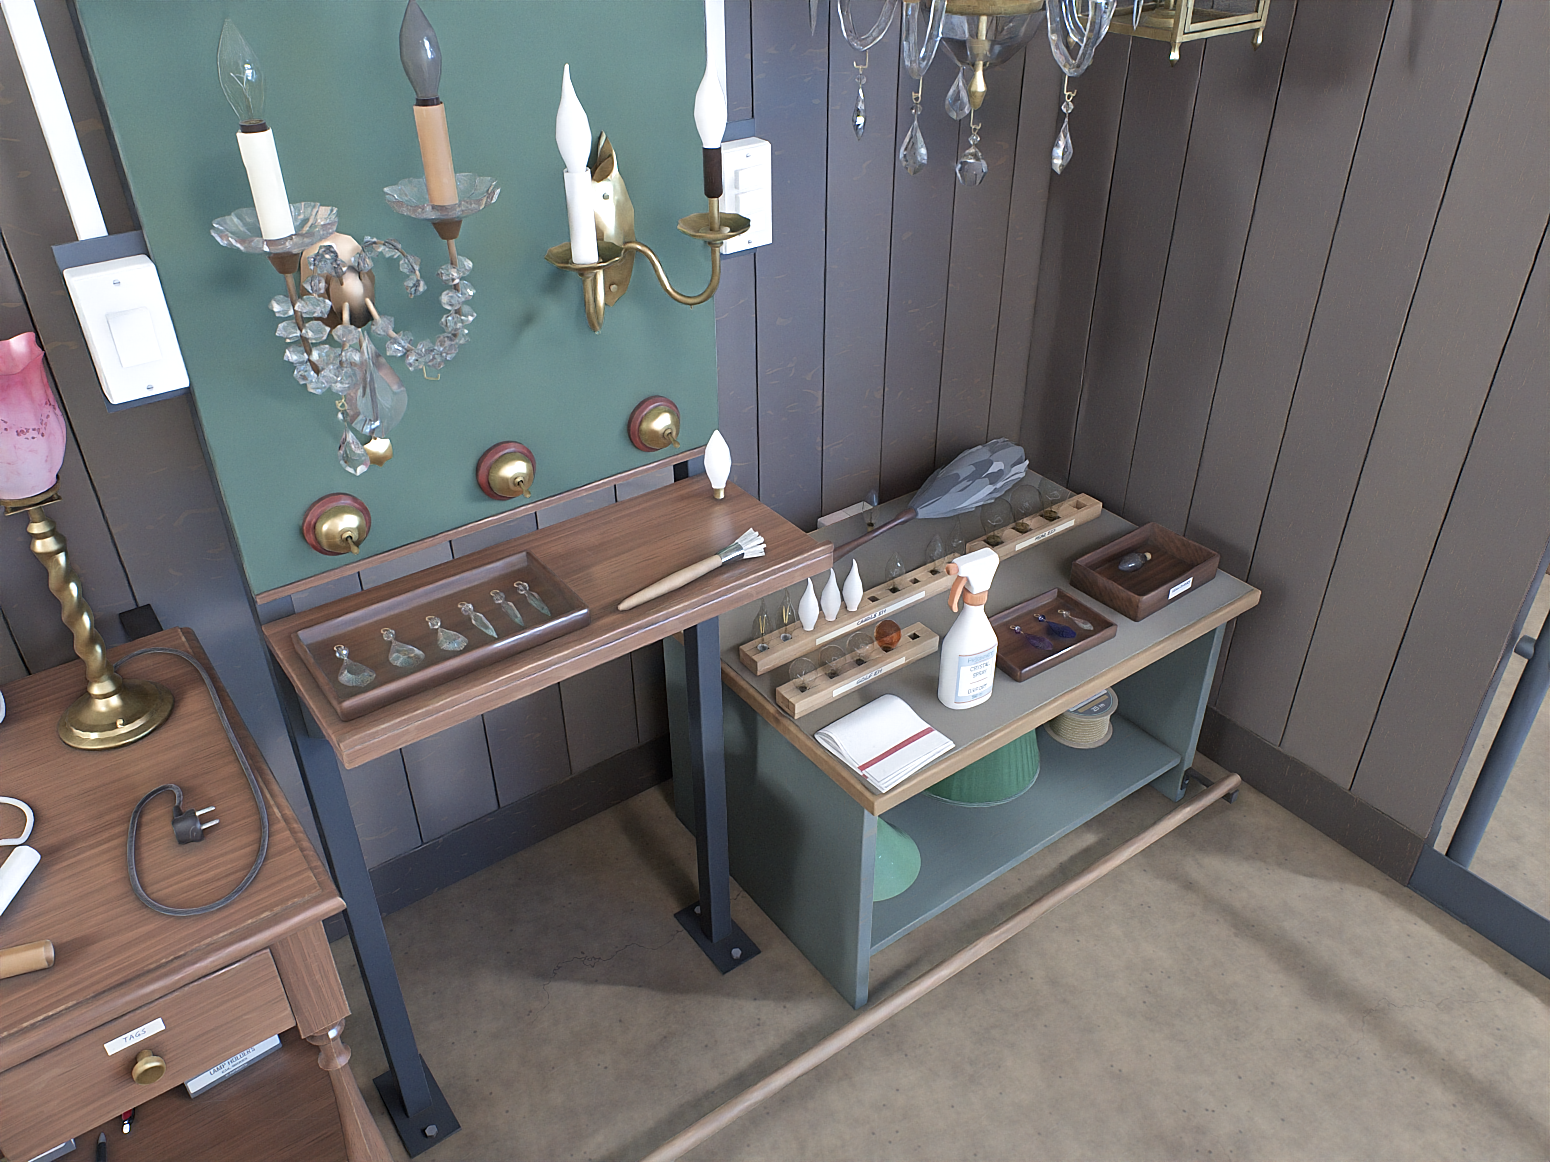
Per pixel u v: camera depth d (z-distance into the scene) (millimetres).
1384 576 2048
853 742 1770
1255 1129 1832
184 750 1374
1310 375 2035
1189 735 2314
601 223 1317
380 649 1284
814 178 2019
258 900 1190
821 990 2049
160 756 1366
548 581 1379
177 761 1359
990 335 2456
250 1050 1736
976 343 2441
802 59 1902
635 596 1350
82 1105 1144
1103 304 2345
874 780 1717
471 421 1354
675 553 1448
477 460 1381
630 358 1442
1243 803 2407
